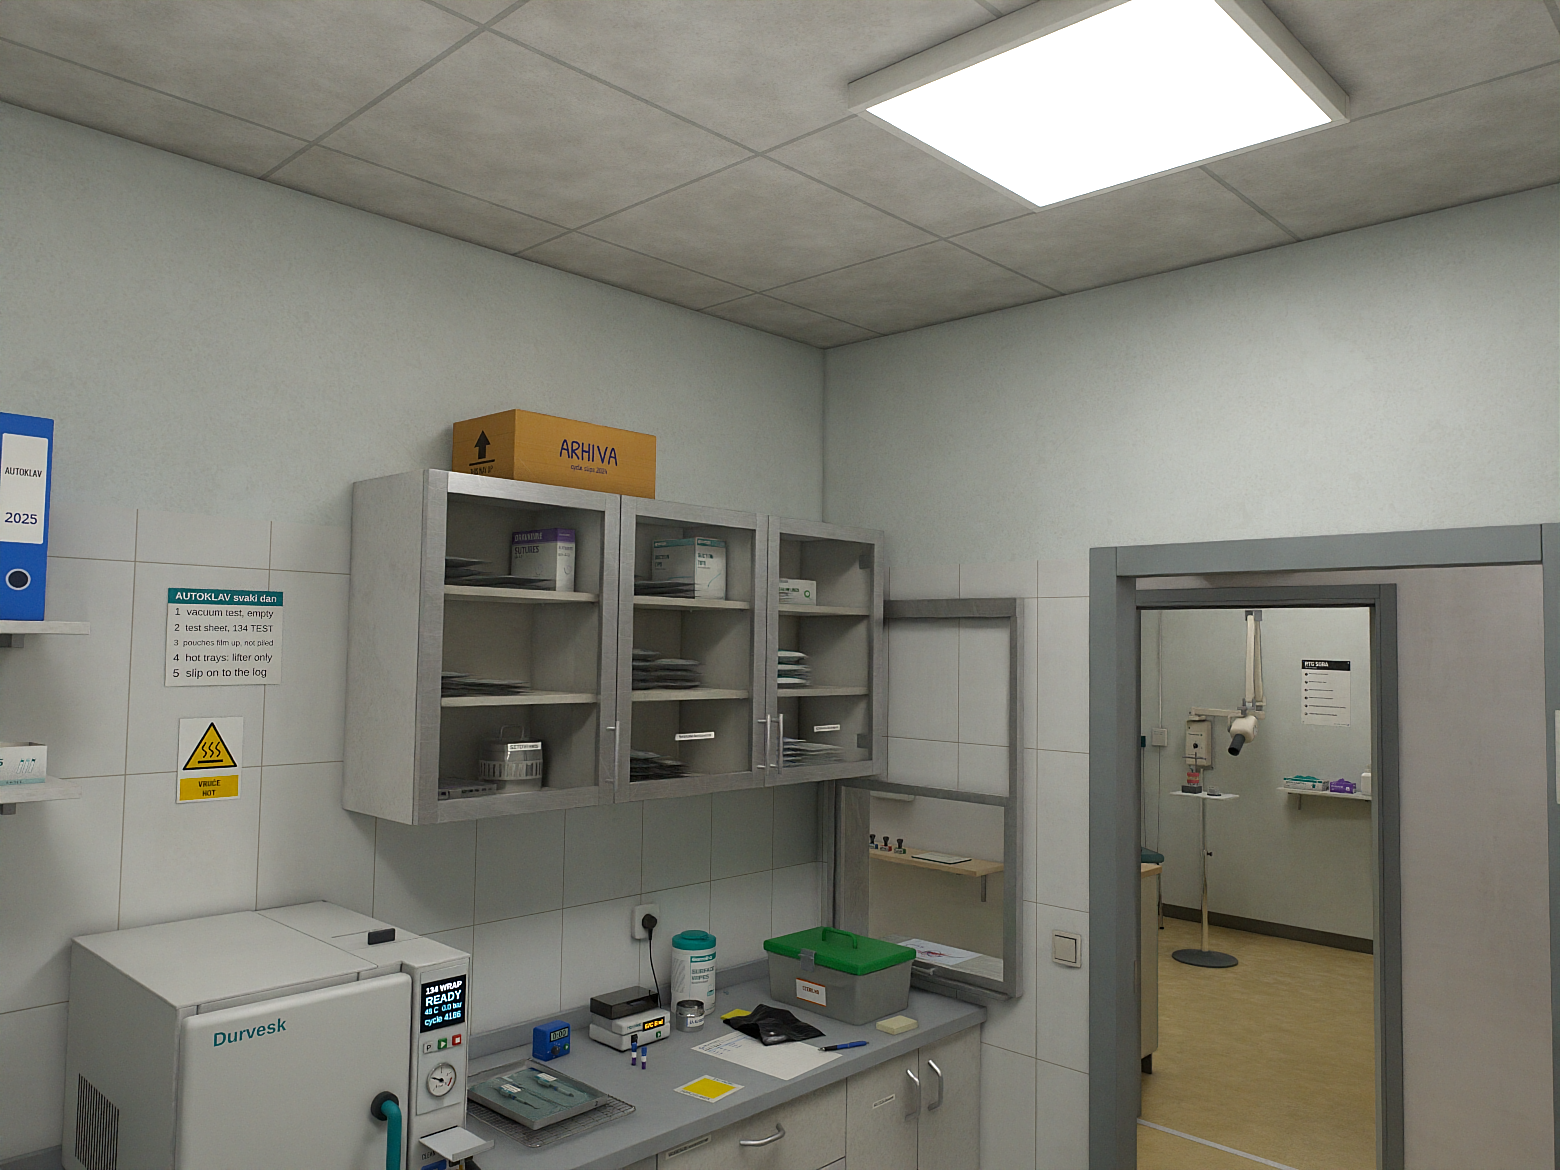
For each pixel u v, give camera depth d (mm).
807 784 3476
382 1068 1844
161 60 1852
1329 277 2535
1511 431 2277
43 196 2045
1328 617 7356
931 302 3077
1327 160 2156
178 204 2210
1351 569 2511
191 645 2204
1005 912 3002
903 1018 2891
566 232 2597
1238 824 7691
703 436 3200
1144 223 2487
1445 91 1887
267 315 2329
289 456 2354
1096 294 2933
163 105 2008
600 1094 2338
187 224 2221
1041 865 2962
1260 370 2631
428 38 1771
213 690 2234
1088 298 2948
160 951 1952
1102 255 2692
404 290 2550
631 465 2658
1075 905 2889
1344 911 7203
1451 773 3741
